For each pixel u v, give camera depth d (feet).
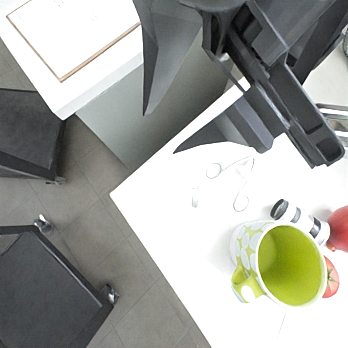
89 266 3.542
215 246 0.934
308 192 1.022
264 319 0.859
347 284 0.909
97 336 3.266
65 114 1.172
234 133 0.284
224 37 0.263
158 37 0.306
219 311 0.861
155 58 0.344
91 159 4.097
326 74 1.233
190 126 1.105
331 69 1.245
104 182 3.972
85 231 3.703
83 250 3.612
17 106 3.669
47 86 1.145
